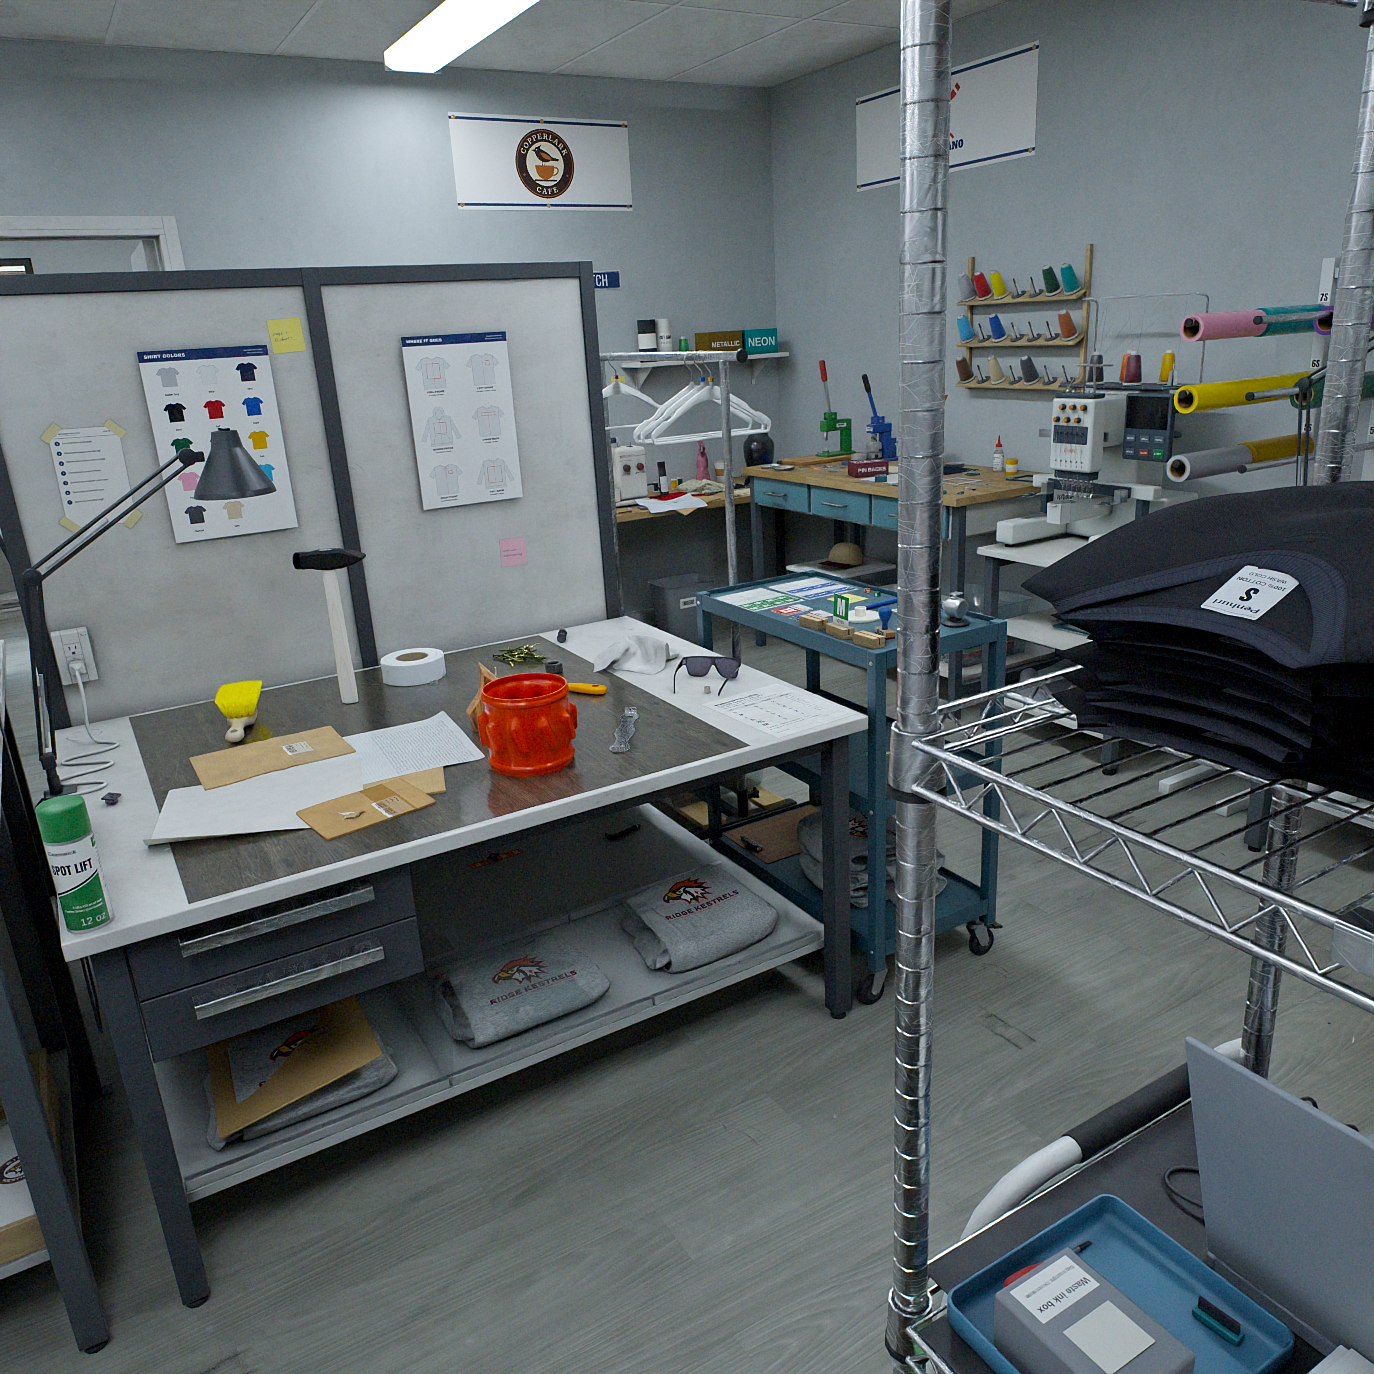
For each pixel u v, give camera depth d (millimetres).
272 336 2564
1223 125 3625
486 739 2120
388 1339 1804
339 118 4598
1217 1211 786
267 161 4499
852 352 5462
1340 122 3317
